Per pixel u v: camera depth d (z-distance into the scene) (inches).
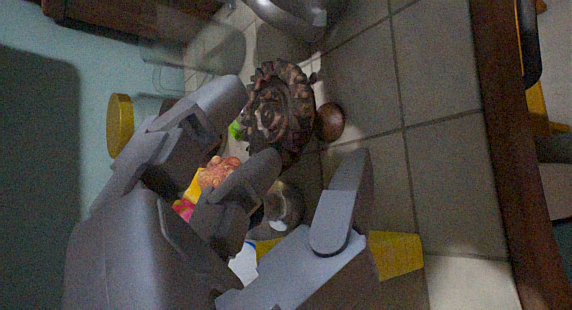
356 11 12.38
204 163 20.74
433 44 10.06
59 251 19.43
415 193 10.43
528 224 8.37
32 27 20.37
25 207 18.83
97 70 22.04
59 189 19.83
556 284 8.66
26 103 19.55
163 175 5.62
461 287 9.37
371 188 5.43
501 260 8.62
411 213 10.53
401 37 10.90
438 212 9.86
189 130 6.91
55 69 20.64
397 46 11.01
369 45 11.89
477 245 9.05
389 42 11.25
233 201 7.46
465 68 9.33
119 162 5.69
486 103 8.90
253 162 8.15
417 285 10.37
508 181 8.49
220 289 4.99
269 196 14.23
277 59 11.02
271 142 11.27
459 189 9.41
